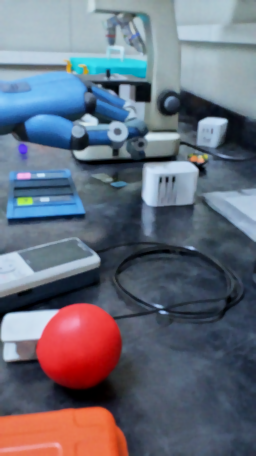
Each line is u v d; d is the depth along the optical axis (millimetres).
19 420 207
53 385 293
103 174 736
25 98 541
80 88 566
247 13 938
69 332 264
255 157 808
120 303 385
